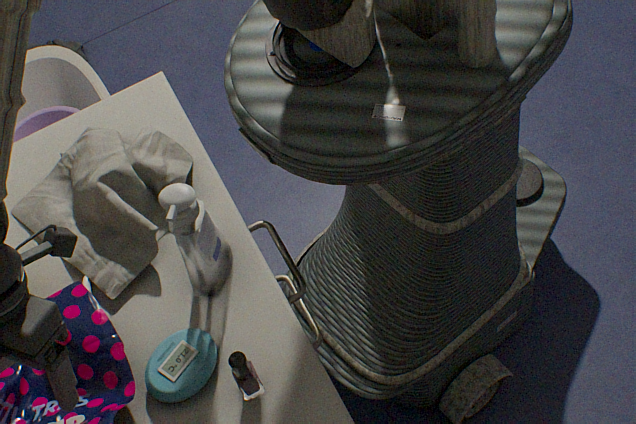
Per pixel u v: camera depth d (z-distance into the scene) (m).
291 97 1.152
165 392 1.054
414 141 1.097
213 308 1.128
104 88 2.214
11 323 0.863
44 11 2.695
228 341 1.102
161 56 2.538
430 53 1.156
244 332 1.105
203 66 2.497
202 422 1.054
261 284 1.135
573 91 2.282
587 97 2.266
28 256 0.890
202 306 1.131
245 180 2.284
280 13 1.080
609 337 1.944
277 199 2.241
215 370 1.085
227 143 2.351
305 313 1.413
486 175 1.430
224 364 1.087
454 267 1.576
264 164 2.301
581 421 1.861
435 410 1.916
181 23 2.592
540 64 1.147
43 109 2.295
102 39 2.603
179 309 1.134
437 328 1.659
